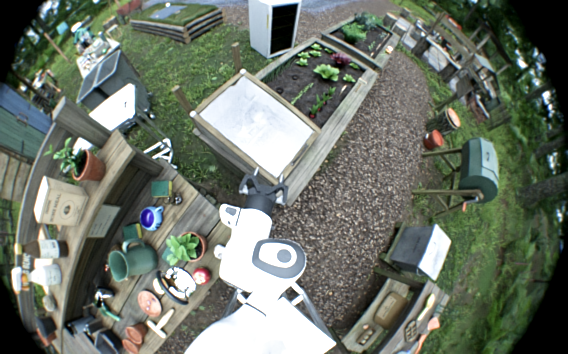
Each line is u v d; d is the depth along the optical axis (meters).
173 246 0.431
